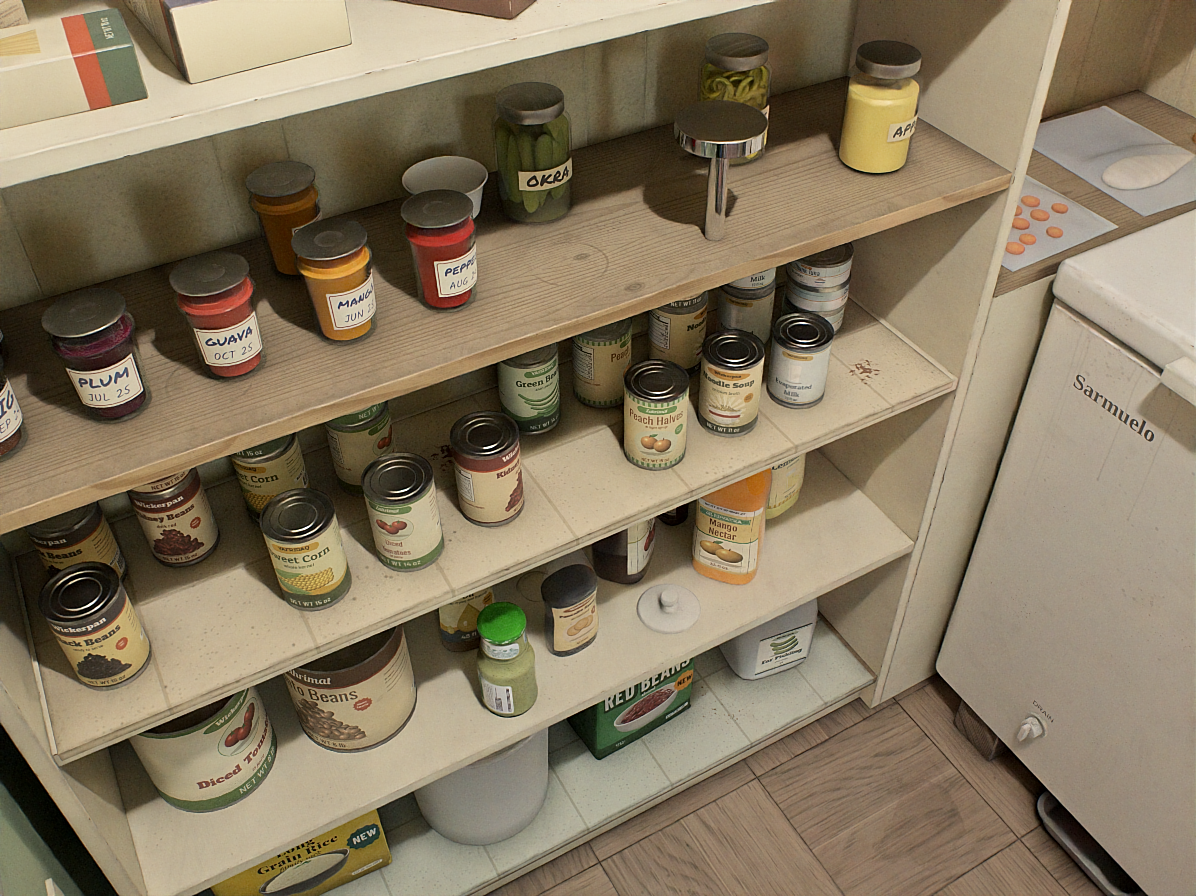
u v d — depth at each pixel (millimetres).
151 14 802
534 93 1101
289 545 1090
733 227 1150
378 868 1628
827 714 1941
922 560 1696
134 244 1101
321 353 998
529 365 1286
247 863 1292
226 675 1099
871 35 1359
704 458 1326
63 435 920
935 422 1511
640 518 1269
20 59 715
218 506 1275
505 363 1294
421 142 1194
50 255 1064
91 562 1066
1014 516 1576
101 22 761
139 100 758
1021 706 1712
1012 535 1594
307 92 773
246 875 1478
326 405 948
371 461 1250
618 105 1294
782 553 1638
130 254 1105
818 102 1365
